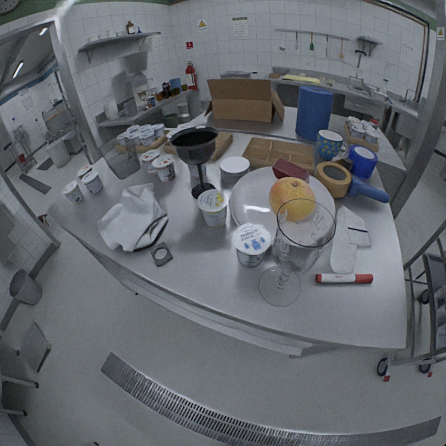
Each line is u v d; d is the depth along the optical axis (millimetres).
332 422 498
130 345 952
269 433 592
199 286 359
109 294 1203
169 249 424
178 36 2167
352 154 532
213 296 342
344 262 352
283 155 617
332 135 598
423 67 998
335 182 449
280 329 285
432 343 348
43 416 403
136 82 1668
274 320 298
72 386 677
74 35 956
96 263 1395
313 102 614
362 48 1372
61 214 552
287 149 673
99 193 604
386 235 379
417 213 1398
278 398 689
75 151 3085
